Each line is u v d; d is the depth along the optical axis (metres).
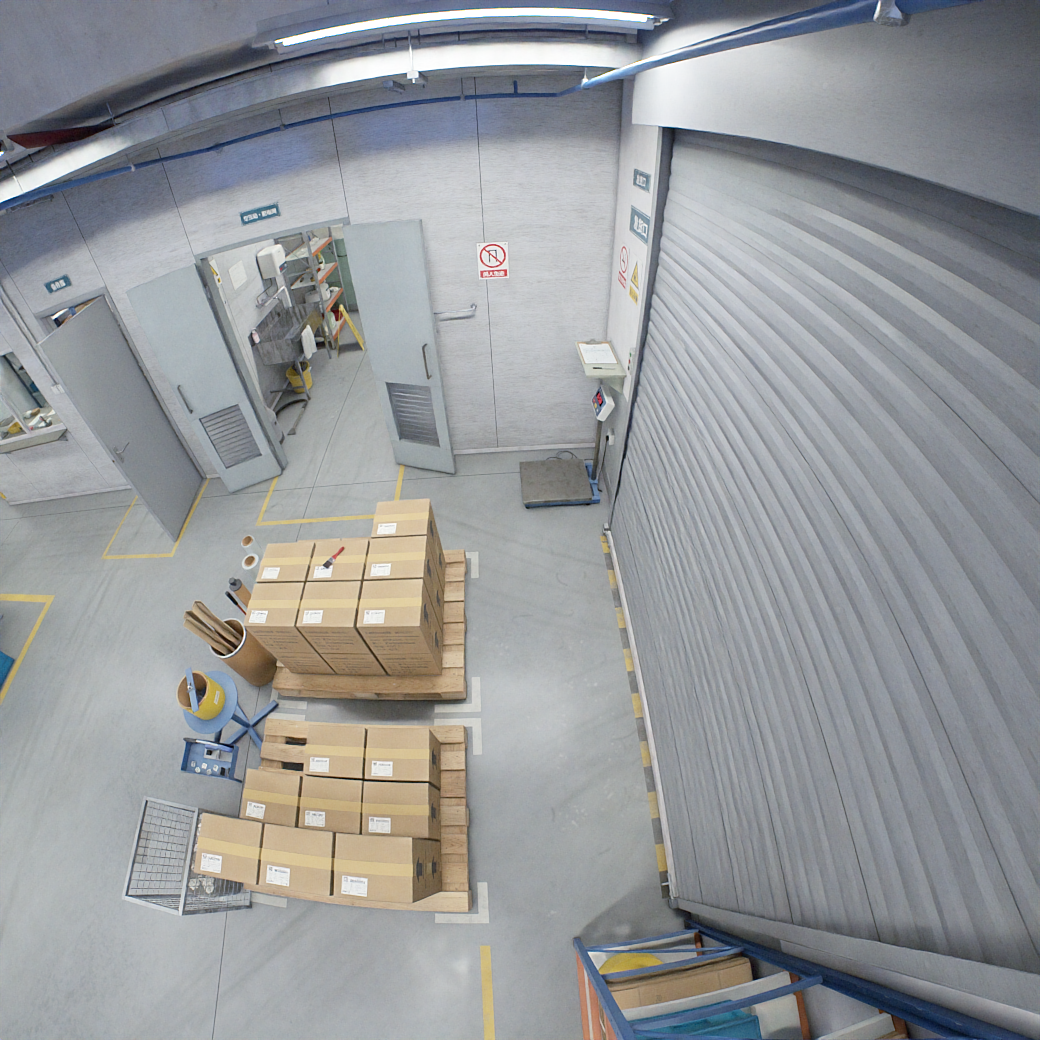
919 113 0.337
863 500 0.799
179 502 3.442
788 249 0.933
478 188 2.310
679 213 1.528
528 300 2.922
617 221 2.457
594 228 2.537
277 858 1.295
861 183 0.623
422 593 2.146
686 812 1.708
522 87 1.846
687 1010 0.774
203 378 2.905
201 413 3.082
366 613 2.058
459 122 1.986
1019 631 0.421
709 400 1.540
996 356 0.444
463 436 3.798
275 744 2.154
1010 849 0.371
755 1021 0.649
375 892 1.246
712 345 1.463
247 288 3.844
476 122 1.993
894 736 0.656
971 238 0.434
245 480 3.704
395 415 3.488
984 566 0.491
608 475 3.519
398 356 3.007
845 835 0.738
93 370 2.329
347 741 1.923
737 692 1.370
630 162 2.011
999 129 0.255
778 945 0.933
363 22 0.776
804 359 0.960
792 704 1.040
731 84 0.711
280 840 1.346
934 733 0.561
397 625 2.018
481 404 3.566
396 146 2.058
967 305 0.472
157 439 3.146
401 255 2.415
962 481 0.532
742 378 1.287
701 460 1.649
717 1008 0.675
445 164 2.176
